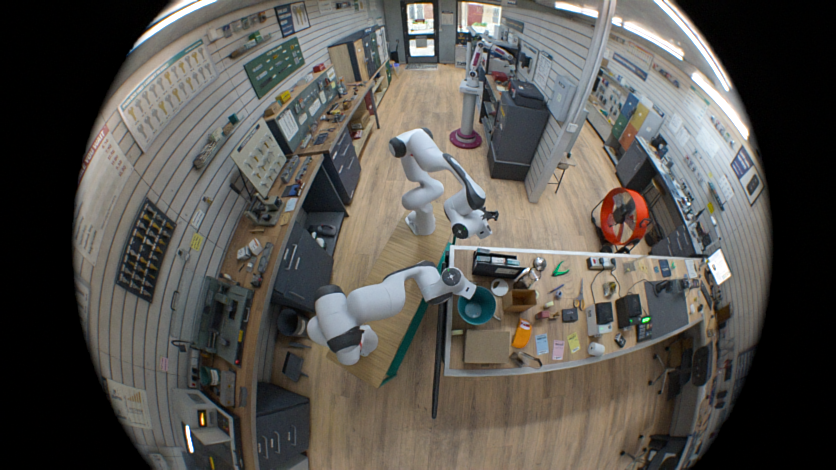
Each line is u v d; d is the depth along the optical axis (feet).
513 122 5.905
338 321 1.826
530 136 6.247
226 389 2.270
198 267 3.021
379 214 7.743
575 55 3.106
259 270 3.551
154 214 1.713
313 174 4.900
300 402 4.182
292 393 4.760
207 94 2.272
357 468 3.836
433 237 4.783
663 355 4.171
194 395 1.803
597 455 3.083
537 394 4.711
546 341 3.098
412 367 5.386
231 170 3.807
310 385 5.094
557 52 3.845
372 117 9.613
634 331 2.871
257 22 2.366
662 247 5.288
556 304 3.383
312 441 4.188
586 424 3.879
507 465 3.697
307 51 5.238
